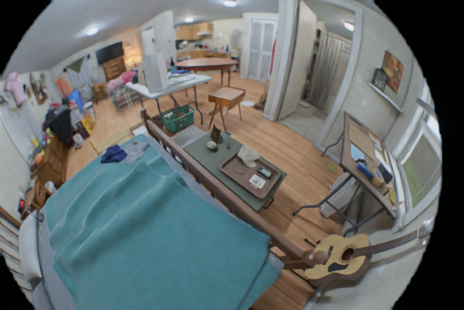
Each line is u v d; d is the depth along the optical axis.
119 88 2.235
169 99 2.751
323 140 1.528
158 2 1.182
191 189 0.715
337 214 1.016
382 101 0.571
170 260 0.472
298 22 0.857
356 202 0.897
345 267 0.363
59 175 1.208
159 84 1.075
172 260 0.472
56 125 1.324
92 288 0.302
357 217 0.770
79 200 0.603
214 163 1.053
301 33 1.010
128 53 3.449
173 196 0.659
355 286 0.275
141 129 2.003
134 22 2.001
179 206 0.640
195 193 0.699
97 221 0.553
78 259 0.357
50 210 0.511
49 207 0.522
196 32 4.204
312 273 0.553
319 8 0.682
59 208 0.555
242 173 0.983
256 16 2.132
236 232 0.545
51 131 1.328
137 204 0.586
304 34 1.048
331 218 1.002
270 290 0.686
